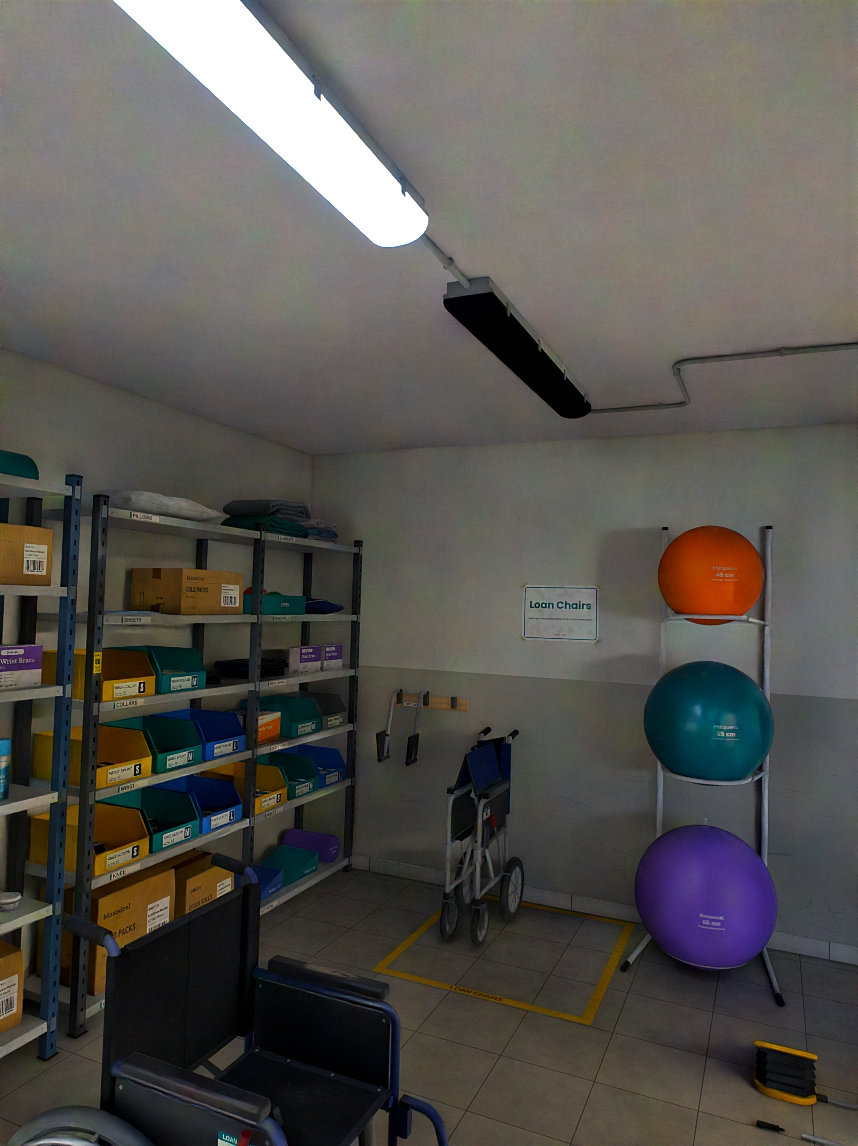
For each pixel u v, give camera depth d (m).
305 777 4.244
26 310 2.484
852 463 3.584
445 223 1.833
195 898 3.356
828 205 1.700
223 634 4.042
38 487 2.537
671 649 3.877
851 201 1.681
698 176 1.602
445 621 4.386
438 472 4.445
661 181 1.625
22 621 2.931
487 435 4.112
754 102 1.365
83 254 2.060
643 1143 2.276
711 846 3.271
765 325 2.421
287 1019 1.840
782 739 3.653
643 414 3.570
